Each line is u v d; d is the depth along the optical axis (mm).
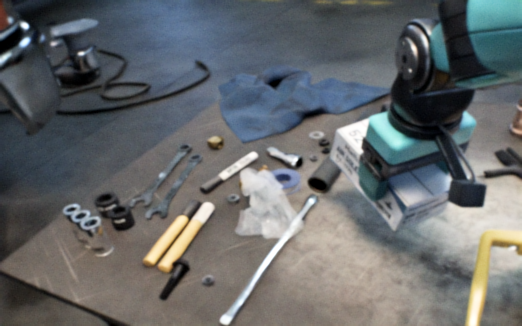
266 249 653
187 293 604
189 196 773
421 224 662
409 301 557
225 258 647
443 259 605
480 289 459
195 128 961
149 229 715
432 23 411
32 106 1633
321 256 631
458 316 533
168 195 772
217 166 837
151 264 643
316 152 840
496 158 769
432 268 594
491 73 349
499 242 481
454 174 454
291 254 640
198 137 930
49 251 698
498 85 351
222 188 781
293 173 769
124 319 580
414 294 565
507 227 639
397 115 489
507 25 284
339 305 563
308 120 939
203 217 703
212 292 600
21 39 1595
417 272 592
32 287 651
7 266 680
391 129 493
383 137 493
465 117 502
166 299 596
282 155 814
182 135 943
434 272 588
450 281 575
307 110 926
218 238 682
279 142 882
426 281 579
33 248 708
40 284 644
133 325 571
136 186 813
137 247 685
